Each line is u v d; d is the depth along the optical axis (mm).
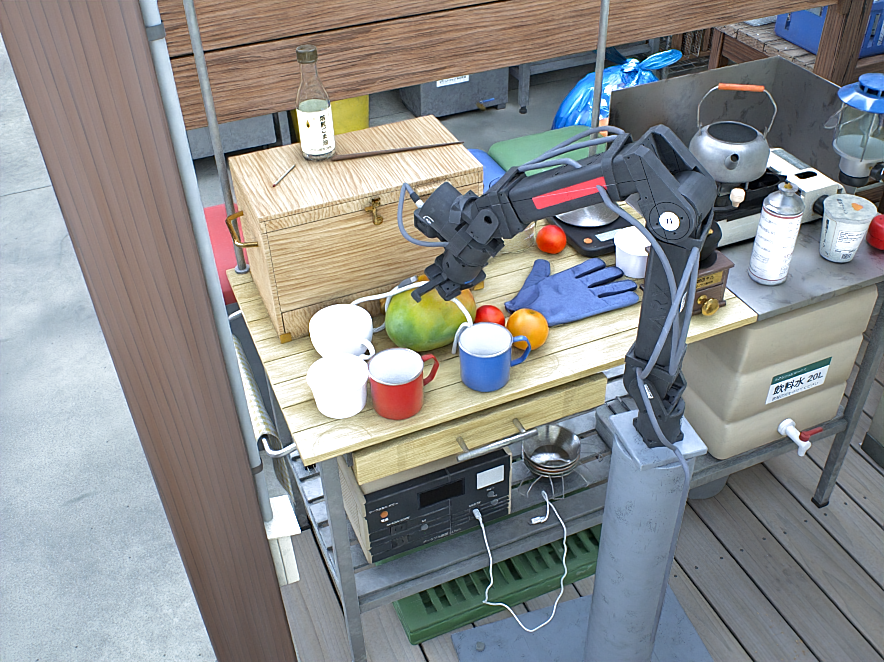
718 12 1899
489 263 1669
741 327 1642
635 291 1586
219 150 1510
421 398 1347
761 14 1949
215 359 1033
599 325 1512
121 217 886
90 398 2515
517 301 1545
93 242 889
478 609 1876
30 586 2016
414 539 1666
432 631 1854
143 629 1921
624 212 1018
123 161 854
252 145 3472
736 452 1843
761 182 1734
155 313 966
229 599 1291
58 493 2236
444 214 1204
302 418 1354
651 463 1204
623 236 1648
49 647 1891
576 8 1756
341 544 1478
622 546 1339
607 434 1874
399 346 1426
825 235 1623
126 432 2402
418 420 1343
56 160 828
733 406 1747
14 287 2961
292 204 1369
